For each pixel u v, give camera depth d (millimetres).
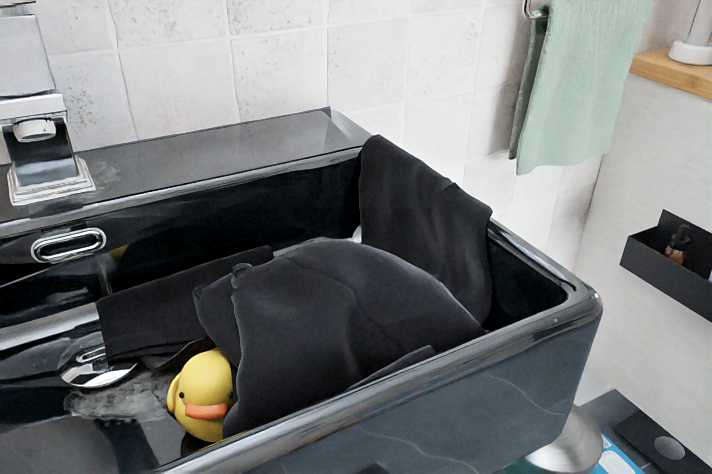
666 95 886
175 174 557
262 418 356
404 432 360
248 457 304
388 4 682
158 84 600
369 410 334
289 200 598
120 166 569
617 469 1259
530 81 810
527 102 827
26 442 434
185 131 637
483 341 371
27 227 489
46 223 495
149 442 434
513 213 973
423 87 762
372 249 408
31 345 513
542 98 788
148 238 542
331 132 645
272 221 598
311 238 628
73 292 530
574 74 794
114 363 478
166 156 589
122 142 611
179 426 446
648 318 1015
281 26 633
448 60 761
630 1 787
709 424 965
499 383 386
